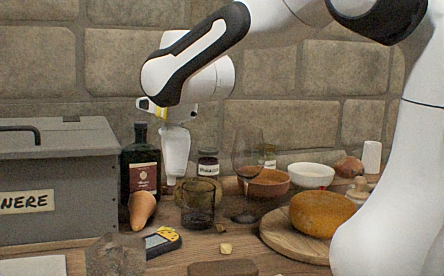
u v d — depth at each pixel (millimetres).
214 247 950
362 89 1537
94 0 1171
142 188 1135
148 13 1227
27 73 1154
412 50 500
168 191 1233
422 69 489
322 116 1503
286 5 620
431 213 490
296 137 1486
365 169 1522
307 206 961
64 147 843
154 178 1144
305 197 1009
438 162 487
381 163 1642
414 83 500
